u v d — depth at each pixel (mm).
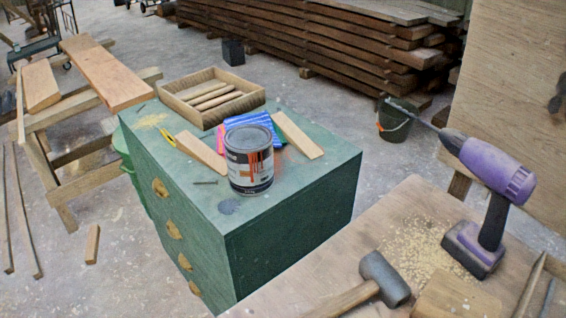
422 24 2379
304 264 616
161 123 1064
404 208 720
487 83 566
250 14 3569
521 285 530
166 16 5352
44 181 1610
